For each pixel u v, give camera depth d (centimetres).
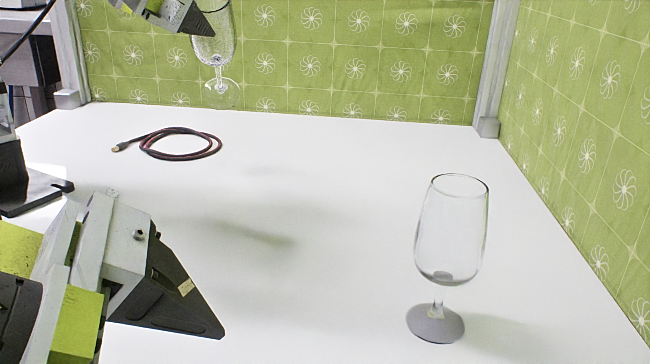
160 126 97.9
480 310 50.3
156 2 45.8
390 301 51.0
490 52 96.6
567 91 68.8
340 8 99.0
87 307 18.0
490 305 51.1
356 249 59.8
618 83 55.5
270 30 101.9
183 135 93.7
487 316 49.5
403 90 105.1
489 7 96.7
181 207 67.5
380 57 102.5
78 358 16.6
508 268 57.5
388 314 49.1
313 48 102.8
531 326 48.4
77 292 18.1
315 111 108.7
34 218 63.1
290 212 67.6
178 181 75.1
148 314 24.1
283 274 54.5
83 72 107.7
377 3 98.0
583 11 65.6
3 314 16.0
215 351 43.5
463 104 105.4
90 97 111.2
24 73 132.9
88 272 20.3
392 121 107.8
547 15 78.3
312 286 52.7
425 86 104.4
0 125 68.2
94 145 87.0
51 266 19.4
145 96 110.4
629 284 50.5
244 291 51.4
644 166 49.4
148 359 42.3
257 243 60.0
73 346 16.6
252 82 107.0
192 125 99.3
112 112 104.7
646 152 49.2
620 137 54.2
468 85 103.6
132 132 94.0
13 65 132.2
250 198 71.0
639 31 52.1
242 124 101.3
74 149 84.9
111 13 103.0
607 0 59.4
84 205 66.8
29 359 15.3
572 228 64.2
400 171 82.5
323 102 107.7
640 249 49.1
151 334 45.1
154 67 107.3
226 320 47.3
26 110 210.9
